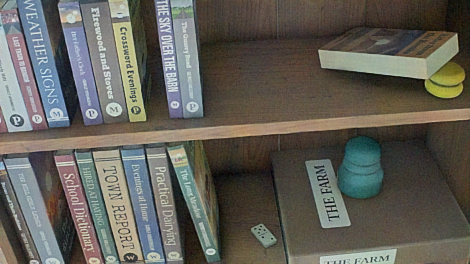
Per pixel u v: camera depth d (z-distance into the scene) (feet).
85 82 2.279
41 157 2.636
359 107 2.412
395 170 3.225
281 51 2.896
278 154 3.412
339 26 3.007
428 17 3.003
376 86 2.556
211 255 2.890
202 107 2.377
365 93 2.508
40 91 2.291
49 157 2.762
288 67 2.746
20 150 2.343
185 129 2.338
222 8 2.908
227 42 3.022
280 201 3.056
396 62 2.404
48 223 2.687
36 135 2.350
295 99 2.491
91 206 2.647
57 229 2.788
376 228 2.840
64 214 2.937
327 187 3.133
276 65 2.769
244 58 2.848
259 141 3.413
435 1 2.949
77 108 2.520
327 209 2.982
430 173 3.183
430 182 3.116
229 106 2.468
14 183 2.532
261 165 3.520
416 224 2.844
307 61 2.790
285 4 2.916
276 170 3.284
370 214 2.930
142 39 2.457
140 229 2.748
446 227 2.810
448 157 3.151
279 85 2.602
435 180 3.128
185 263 2.922
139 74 2.296
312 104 2.450
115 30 2.156
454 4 2.881
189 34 2.180
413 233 2.792
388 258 2.773
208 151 3.432
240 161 3.491
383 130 3.425
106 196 2.619
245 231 3.103
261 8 2.921
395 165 3.264
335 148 3.435
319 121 2.355
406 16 2.993
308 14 2.956
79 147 2.354
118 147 2.486
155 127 2.357
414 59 2.331
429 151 3.460
